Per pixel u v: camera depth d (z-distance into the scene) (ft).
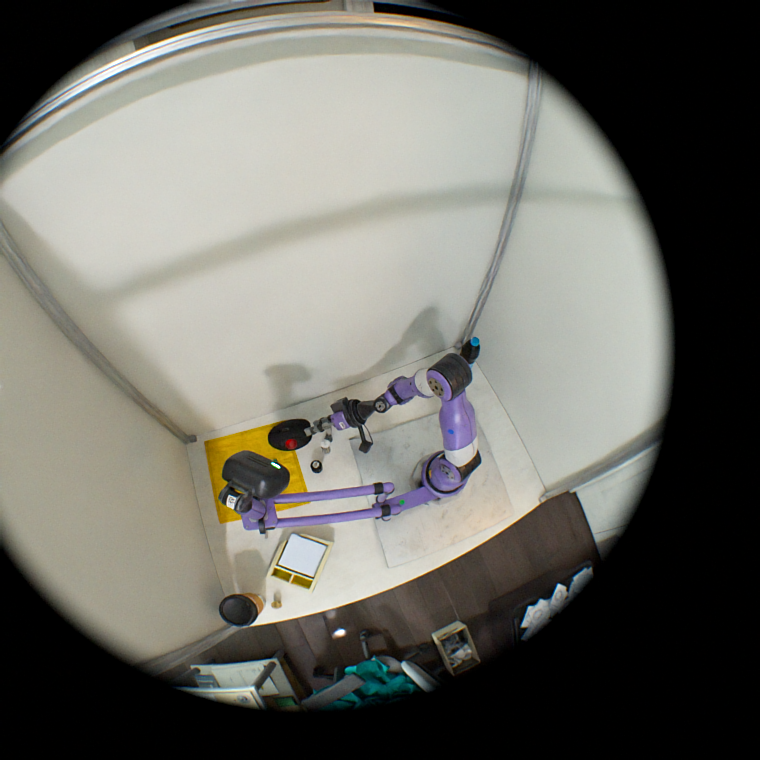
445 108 1.249
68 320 1.525
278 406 3.127
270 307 2.068
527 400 2.473
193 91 0.930
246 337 2.216
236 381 2.583
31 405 1.070
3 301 0.993
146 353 2.005
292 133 1.229
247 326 2.135
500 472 2.532
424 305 2.587
